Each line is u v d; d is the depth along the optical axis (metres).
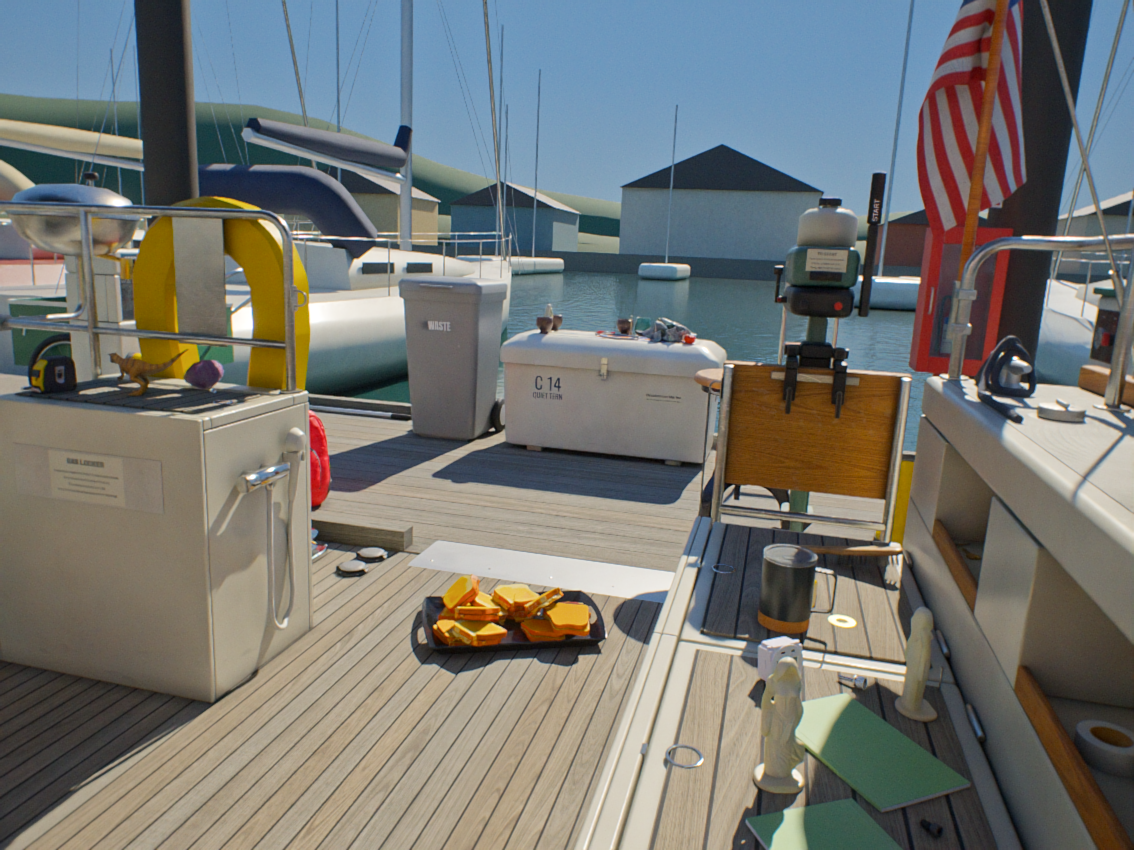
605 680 2.045
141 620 1.870
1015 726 0.948
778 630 1.333
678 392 4.100
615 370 4.140
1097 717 0.919
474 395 4.445
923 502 1.629
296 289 2.054
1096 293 3.035
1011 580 1.016
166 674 1.881
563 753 1.738
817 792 0.933
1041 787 0.848
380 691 1.947
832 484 1.966
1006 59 1.681
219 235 2.084
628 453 4.240
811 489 1.981
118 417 1.779
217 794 1.560
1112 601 0.723
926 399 1.705
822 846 0.838
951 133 1.733
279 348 2.080
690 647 1.281
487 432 4.782
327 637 2.202
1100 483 0.884
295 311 2.123
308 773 1.634
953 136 1.734
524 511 3.356
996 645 1.052
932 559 1.492
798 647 1.169
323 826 1.487
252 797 1.556
